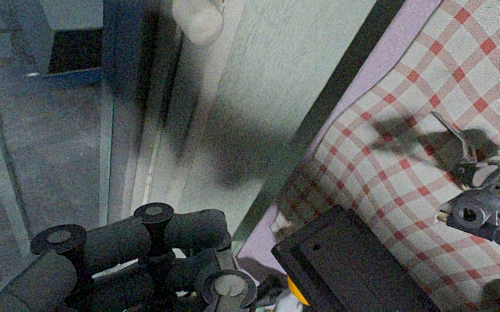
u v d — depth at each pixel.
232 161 0.495
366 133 0.414
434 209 0.379
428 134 0.359
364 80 0.396
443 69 0.330
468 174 0.304
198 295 0.114
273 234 0.623
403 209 0.408
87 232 0.102
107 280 0.111
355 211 0.464
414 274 0.424
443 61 0.328
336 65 0.467
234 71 0.333
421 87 0.350
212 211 0.117
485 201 0.246
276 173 0.674
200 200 0.533
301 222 0.553
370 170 0.426
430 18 0.325
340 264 0.401
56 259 0.091
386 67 0.372
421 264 0.413
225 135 0.422
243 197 0.659
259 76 0.368
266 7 0.292
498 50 0.293
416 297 0.410
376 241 0.443
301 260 0.395
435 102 0.345
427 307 0.422
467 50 0.310
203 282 0.109
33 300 0.081
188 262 0.122
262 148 0.529
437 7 0.318
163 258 0.122
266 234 0.639
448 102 0.336
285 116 0.491
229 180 0.545
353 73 0.527
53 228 0.102
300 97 0.473
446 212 0.287
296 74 0.416
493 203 0.242
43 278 0.086
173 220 0.113
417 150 0.373
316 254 0.398
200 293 0.113
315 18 0.350
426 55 0.337
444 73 0.330
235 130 0.428
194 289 0.121
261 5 0.286
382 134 0.399
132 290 0.112
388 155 0.401
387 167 0.407
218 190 0.549
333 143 0.456
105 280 0.110
